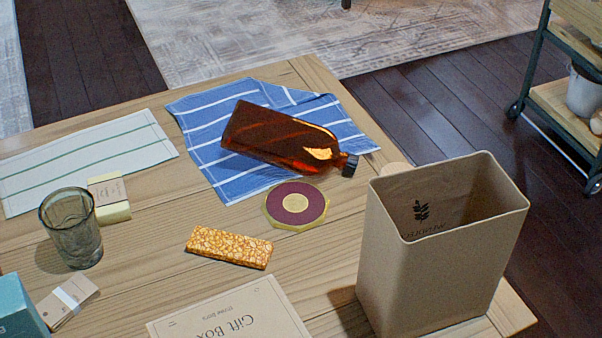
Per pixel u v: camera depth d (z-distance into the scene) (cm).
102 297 82.2
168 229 91.1
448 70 266.4
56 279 84.1
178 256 87.5
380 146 104.2
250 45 279.2
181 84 257.9
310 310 81.0
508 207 70.2
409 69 266.6
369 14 299.8
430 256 65.4
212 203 94.9
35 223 91.6
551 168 221.9
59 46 282.9
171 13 301.6
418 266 66.0
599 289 182.0
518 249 194.5
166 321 72.0
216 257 86.6
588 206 207.8
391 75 263.2
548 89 232.5
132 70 266.8
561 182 216.5
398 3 308.5
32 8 311.8
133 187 97.3
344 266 86.2
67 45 283.3
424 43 281.2
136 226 91.5
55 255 87.3
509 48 280.6
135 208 94.0
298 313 80.7
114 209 90.3
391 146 104.2
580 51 198.7
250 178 98.5
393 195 72.0
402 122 240.5
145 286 83.6
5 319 61.5
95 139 105.1
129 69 267.4
